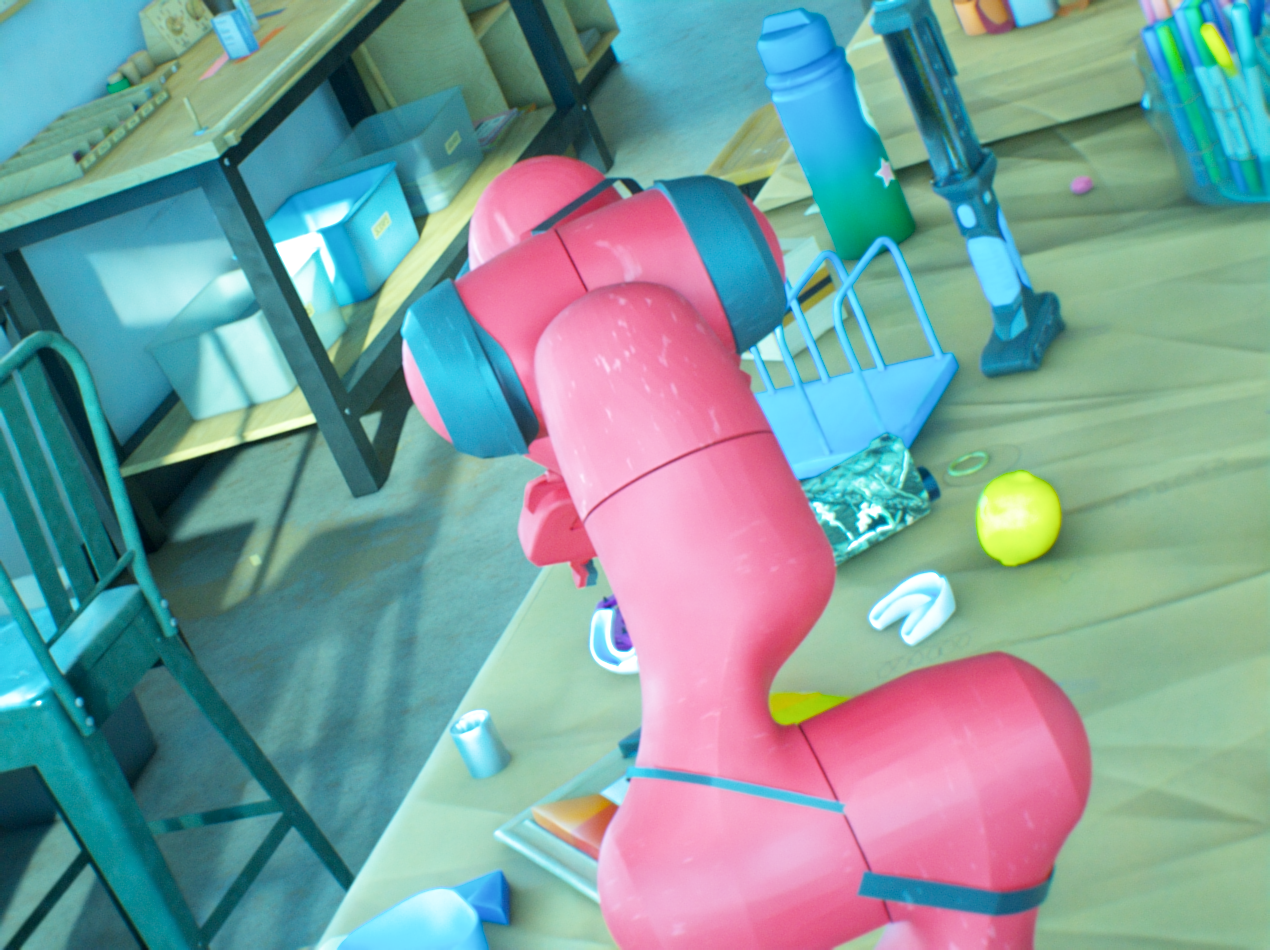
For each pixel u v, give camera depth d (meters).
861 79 3.530
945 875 1.376
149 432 6.048
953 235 2.875
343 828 4.384
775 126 4.455
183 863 4.517
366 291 6.253
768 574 1.404
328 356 5.665
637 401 1.432
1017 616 2.078
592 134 7.099
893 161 3.131
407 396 6.189
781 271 1.561
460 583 5.084
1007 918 1.391
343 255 6.218
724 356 1.463
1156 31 2.609
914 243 2.903
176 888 3.751
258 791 4.644
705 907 1.373
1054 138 3.013
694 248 1.536
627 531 1.430
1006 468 2.317
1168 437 2.240
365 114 7.275
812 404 2.573
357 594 5.250
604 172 7.128
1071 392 2.399
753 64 7.482
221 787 4.722
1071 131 3.010
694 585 1.407
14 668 3.805
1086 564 2.105
